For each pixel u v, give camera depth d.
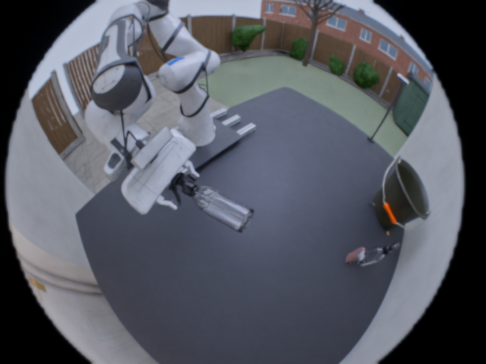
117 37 0.146
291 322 0.357
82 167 1.765
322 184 0.651
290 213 0.574
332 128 0.904
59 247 0.431
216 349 0.303
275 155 0.732
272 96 1.078
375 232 0.517
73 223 0.722
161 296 0.394
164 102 2.657
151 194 0.293
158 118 2.345
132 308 0.350
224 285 0.432
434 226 0.281
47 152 0.635
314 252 0.491
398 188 0.413
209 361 0.271
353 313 0.338
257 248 0.502
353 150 0.800
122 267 0.427
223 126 0.781
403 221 0.410
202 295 0.410
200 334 0.333
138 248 0.475
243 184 0.638
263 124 0.862
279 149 0.755
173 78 0.389
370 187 0.653
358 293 0.382
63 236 0.524
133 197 0.269
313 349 0.280
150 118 2.357
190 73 0.414
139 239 0.494
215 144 0.706
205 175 0.656
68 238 0.569
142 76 0.204
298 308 0.384
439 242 0.188
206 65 0.440
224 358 0.282
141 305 0.363
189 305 0.388
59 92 1.086
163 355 0.261
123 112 0.247
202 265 0.465
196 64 0.415
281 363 0.260
